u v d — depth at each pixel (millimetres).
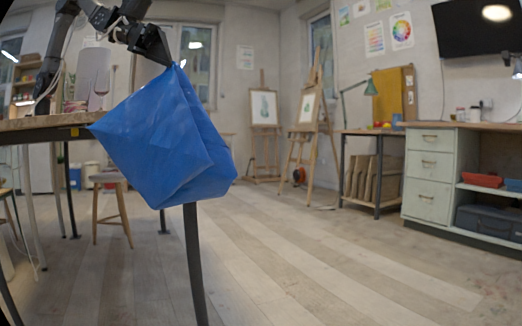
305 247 1644
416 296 976
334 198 2995
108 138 460
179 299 1017
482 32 1435
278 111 4229
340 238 1779
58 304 756
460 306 814
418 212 1766
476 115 1308
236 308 988
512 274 905
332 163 3497
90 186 3096
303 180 3865
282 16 4387
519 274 876
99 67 683
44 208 2053
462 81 1800
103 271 1143
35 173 2487
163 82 524
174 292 1068
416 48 2186
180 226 1987
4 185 2218
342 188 2543
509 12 1138
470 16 1493
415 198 1793
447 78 1936
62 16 531
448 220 1529
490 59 1501
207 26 4023
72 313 735
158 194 497
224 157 626
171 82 520
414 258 1362
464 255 1277
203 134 586
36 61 2446
